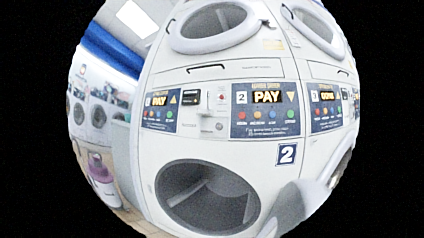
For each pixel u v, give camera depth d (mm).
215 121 426
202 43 506
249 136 375
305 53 367
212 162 397
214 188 1010
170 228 319
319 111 296
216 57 505
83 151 643
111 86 2965
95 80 2135
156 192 431
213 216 555
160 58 648
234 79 451
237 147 381
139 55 2753
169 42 612
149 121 537
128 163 594
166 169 459
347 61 201
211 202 786
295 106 343
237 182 957
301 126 317
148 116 548
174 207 510
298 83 358
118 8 840
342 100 237
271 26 442
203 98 468
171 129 480
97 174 269
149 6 1227
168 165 452
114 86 3116
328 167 182
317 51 340
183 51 549
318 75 322
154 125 518
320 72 319
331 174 150
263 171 326
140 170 491
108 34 1399
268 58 436
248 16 480
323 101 294
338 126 228
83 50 937
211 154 403
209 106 451
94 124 1282
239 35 457
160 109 528
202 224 427
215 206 725
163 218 356
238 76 443
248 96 412
